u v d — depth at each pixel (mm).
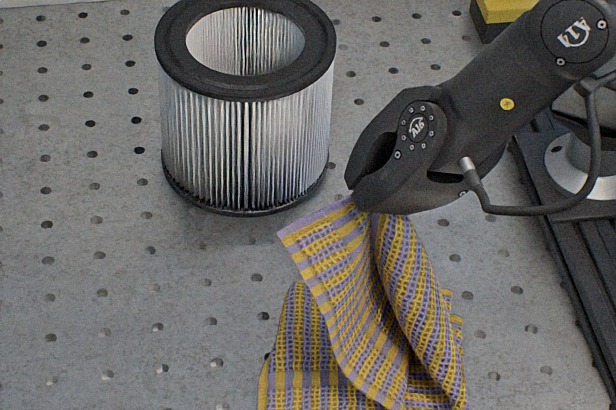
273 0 1376
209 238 1362
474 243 1368
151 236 1362
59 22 1617
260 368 1243
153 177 1425
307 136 1344
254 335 1272
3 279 1314
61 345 1256
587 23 910
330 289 1112
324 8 1653
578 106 1300
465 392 1180
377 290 1197
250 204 1386
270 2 1374
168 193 1408
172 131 1358
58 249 1345
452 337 1177
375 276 1188
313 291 1108
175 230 1369
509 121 982
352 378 1167
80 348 1254
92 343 1259
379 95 1535
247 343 1264
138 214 1384
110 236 1360
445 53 1595
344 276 1114
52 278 1317
